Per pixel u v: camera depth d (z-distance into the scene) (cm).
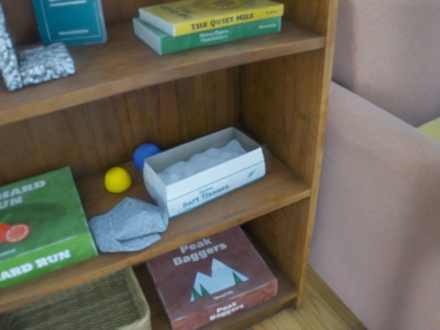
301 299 104.4
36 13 60.5
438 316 65.7
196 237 72.4
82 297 99.9
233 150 88.5
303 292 111.7
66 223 66.1
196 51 58.3
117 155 89.4
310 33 64.4
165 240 70.6
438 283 63.9
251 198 79.5
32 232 64.3
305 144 78.4
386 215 71.9
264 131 92.4
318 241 97.3
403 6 85.1
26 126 75.7
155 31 58.5
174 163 84.4
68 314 96.2
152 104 87.2
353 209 80.7
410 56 92.0
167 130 92.5
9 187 74.9
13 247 61.4
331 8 60.4
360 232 80.7
